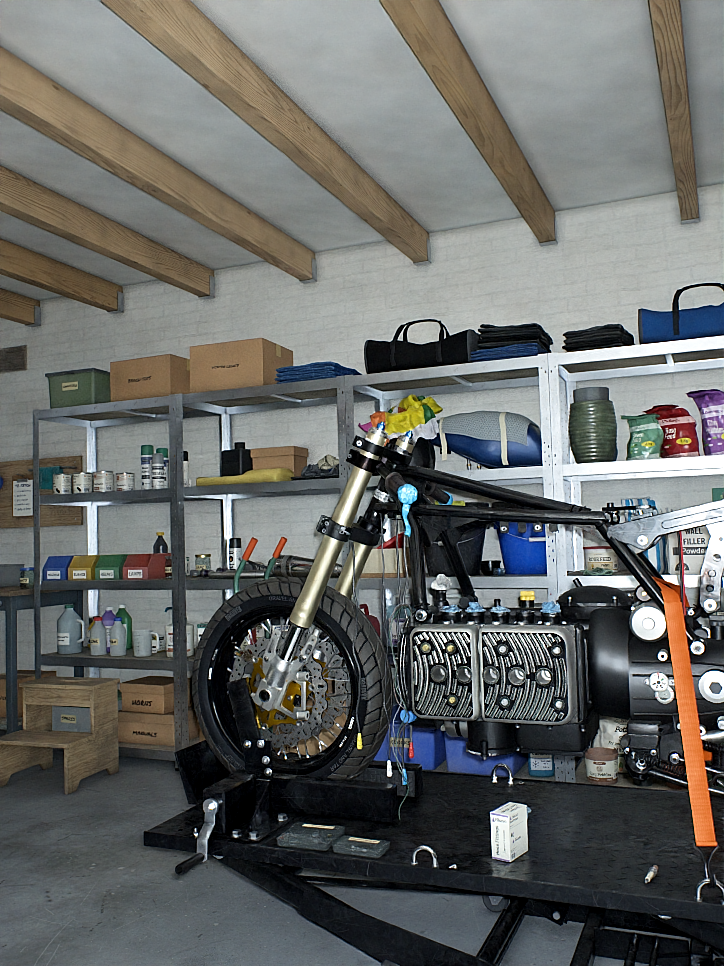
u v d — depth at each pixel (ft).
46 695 13.237
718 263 12.061
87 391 14.569
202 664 7.896
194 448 15.341
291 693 7.492
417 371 12.157
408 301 13.861
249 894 8.655
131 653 14.557
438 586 7.435
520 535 11.962
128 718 14.142
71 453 16.426
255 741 7.385
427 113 9.829
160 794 12.189
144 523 15.696
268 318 14.859
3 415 17.142
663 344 10.878
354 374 13.478
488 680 6.218
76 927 8.006
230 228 12.011
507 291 13.230
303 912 6.548
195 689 7.907
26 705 13.376
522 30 8.240
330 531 7.158
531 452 11.802
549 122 10.129
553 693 6.013
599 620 6.492
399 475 6.736
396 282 13.956
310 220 13.055
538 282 13.048
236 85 8.299
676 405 11.247
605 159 11.189
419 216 13.024
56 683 13.250
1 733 16.456
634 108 9.842
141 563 14.567
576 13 7.989
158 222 12.943
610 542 6.370
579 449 11.438
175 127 9.980
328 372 12.833
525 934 7.611
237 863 6.814
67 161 10.775
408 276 13.879
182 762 7.728
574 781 11.072
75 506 16.256
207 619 15.088
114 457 16.023
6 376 17.154
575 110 9.854
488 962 5.989
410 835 6.666
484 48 8.532
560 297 12.909
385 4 6.989
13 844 10.292
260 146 10.535
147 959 7.352
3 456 17.097
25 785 12.828
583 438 11.373
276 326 14.791
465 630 6.269
